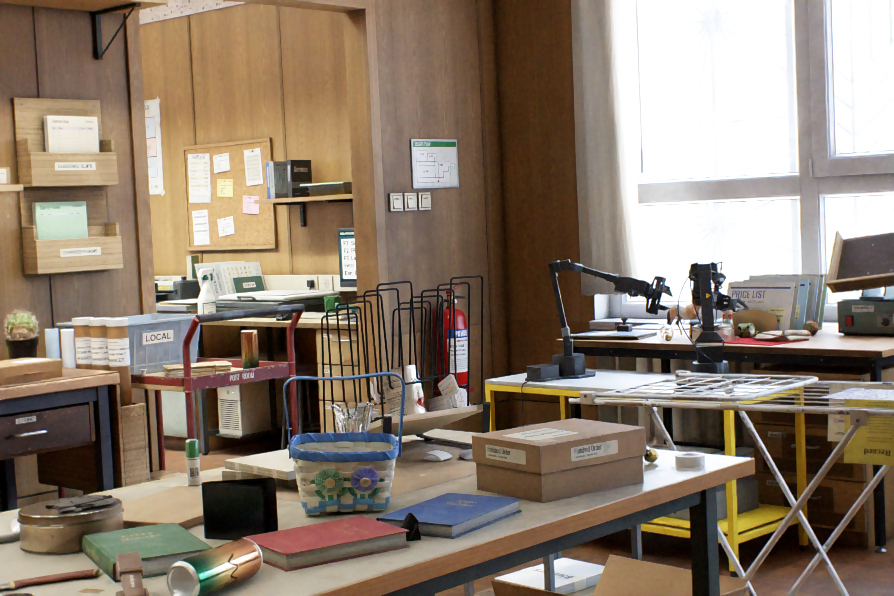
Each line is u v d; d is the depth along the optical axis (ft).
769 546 10.866
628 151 21.163
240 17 27.227
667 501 8.282
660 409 21.501
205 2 27.829
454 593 15.446
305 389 26.795
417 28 21.679
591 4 21.196
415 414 9.402
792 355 16.946
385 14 21.160
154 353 16.498
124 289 17.754
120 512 7.440
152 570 6.669
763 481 17.344
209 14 27.838
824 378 16.698
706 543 8.949
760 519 16.166
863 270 17.976
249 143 27.258
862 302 17.700
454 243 22.347
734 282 18.750
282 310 15.619
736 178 20.748
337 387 22.784
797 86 19.967
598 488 8.178
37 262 16.476
